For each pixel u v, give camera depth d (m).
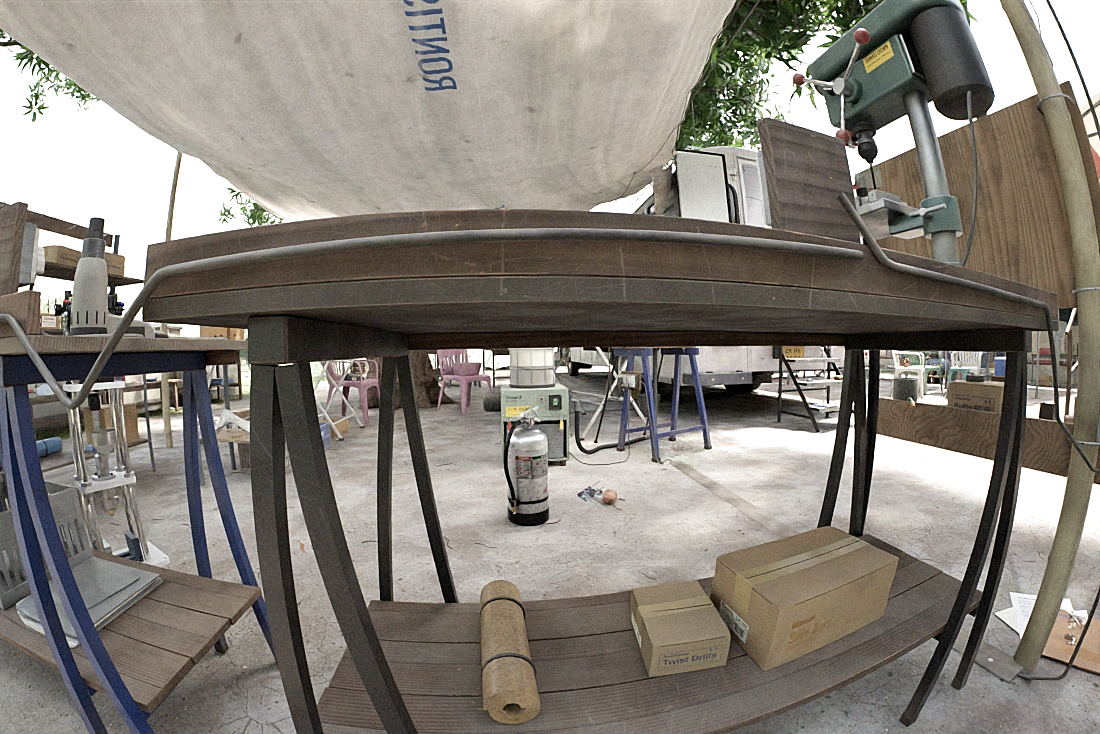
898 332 0.715
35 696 0.291
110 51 0.869
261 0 1.011
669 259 0.306
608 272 0.301
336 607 0.314
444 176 2.621
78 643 0.335
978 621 0.469
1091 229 0.378
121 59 0.931
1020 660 0.432
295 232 0.271
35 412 2.274
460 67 1.540
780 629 0.497
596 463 2.725
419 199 2.948
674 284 0.307
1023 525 0.976
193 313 0.261
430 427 4.033
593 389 7.675
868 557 0.576
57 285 15.789
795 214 0.342
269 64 1.309
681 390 7.141
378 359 5.344
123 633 0.418
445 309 0.327
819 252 0.312
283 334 0.291
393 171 2.467
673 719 0.435
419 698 0.479
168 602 0.555
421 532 1.625
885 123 0.589
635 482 2.296
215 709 0.520
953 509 1.311
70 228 1.387
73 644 0.329
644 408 4.475
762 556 0.661
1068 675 0.321
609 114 2.129
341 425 3.504
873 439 1.151
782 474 2.214
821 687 0.431
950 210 0.452
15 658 0.334
